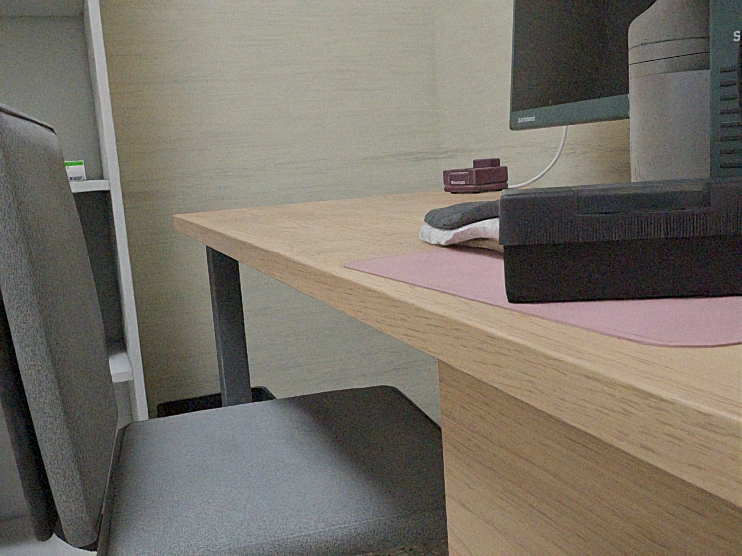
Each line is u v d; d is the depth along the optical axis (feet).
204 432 3.444
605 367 0.922
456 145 6.329
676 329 1.063
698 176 2.502
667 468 0.826
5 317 2.383
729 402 0.774
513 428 1.325
